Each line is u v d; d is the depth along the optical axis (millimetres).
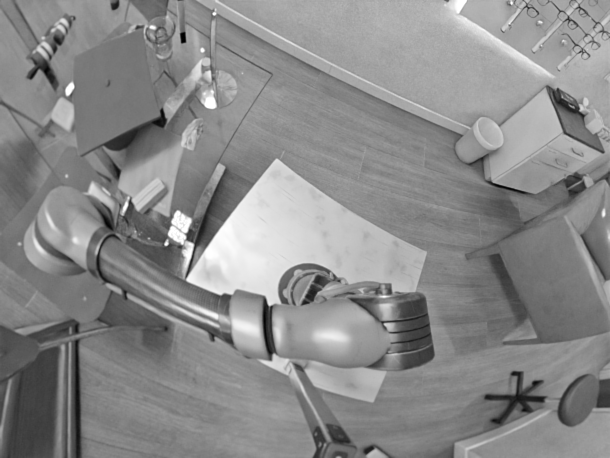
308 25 1451
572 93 1715
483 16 1286
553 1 1214
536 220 1113
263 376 257
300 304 277
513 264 981
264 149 1076
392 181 1377
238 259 385
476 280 1147
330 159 1261
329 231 582
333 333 100
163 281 52
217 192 791
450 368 656
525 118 1697
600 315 563
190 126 368
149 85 288
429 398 457
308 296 291
